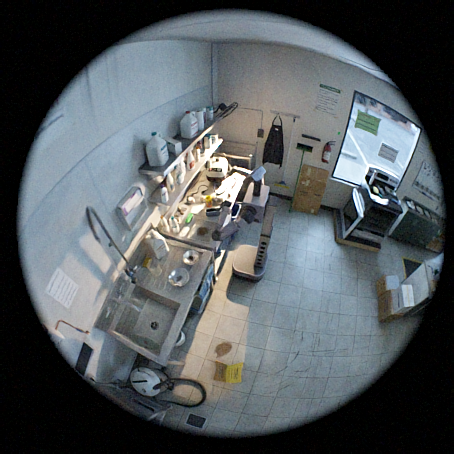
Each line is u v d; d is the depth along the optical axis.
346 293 2.498
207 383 1.734
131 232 1.622
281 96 2.380
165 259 1.888
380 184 2.650
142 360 1.850
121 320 1.460
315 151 2.875
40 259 0.668
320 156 2.907
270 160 3.205
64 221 0.857
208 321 2.309
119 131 1.134
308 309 2.391
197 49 1.570
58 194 0.770
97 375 1.063
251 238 3.192
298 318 2.315
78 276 1.020
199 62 1.754
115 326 1.370
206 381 1.753
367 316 2.191
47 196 0.683
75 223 0.958
